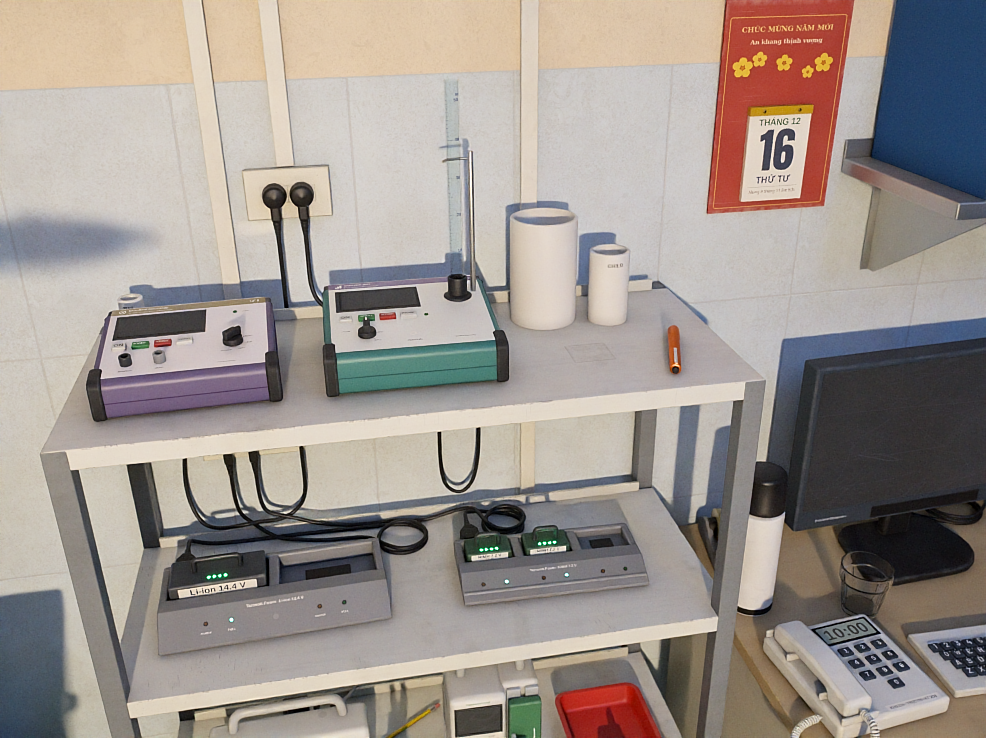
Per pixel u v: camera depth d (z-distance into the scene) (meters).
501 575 1.418
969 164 1.307
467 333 1.199
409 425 1.138
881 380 1.509
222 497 1.584
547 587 1.410
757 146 1.484
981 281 1.700
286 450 1.542
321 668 1.285
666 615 1.376
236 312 1.246
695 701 1.768
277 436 1.110
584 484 1.719
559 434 1.662
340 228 1.429
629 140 1.459
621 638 1.353
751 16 1.403
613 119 1.440
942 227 1.426
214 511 1.592
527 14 1.336
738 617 1.549
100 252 1.374
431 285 1.317
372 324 1.218
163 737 1.775
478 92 1.383
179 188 1.358
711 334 1.349
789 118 1.474
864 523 1.763
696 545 1.733
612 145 1.457
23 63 1.252
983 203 1.279
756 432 1.243
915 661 1.450
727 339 1.647
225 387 1.136
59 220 1.344
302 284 1.454
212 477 1.565
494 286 1.518
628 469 1.724
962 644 1.457
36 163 1.306
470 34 1.348
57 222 1.345
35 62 1.254
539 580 1.417
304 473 1.554
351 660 1.299
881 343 1.715
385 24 1.320
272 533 1.552
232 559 1.407
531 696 1.495
